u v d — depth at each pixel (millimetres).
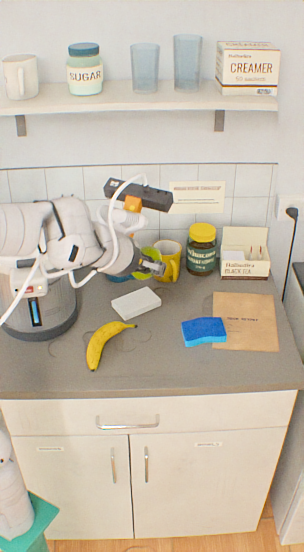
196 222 1552
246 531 1705
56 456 1387
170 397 1260
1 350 1322
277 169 1460
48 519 1032
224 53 1150
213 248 1500
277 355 1312
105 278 1548
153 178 1462
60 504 1541
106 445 1364
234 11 1209
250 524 1675
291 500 1615
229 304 1454
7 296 1268
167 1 1190
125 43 1249
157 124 1382
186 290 1507
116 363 1293
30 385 1235
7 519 955
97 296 1486
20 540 992
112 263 872
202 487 1511
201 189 1488
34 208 731
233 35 1246
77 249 759
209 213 1536
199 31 1238
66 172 1438
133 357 1309
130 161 1442
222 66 1177
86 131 1383
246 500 1574
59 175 1442
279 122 1389
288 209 1501
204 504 1573
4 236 689
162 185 1476
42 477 1448
